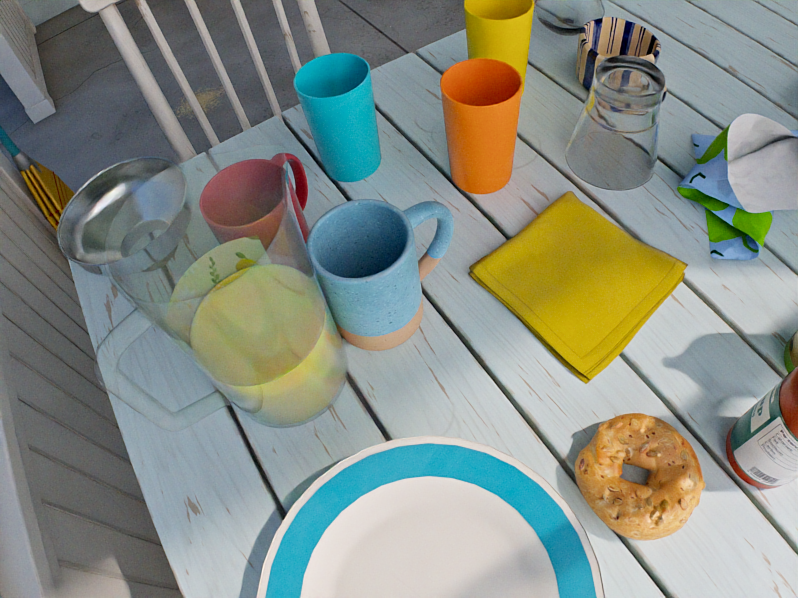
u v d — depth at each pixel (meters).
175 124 0.890
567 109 0.613
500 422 0.431
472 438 0.426
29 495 0.584
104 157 1.827
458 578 0.356
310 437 0.440
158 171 0.554
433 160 0.592
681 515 0.353
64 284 1.213
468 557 0.363
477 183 0.540
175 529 0.410
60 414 0.850
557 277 0.490
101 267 0.476
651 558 0.364
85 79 2.134
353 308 0.414
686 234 0.506
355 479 0.387
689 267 0.486
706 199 0.515
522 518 0.363
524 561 0.357
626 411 0.423
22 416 0.727
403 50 1.951
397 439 0.398
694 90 0.614
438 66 0.679
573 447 0.414
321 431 0.442
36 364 0.861
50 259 1.201
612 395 0.432
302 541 0.368
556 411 0.430
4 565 0.517
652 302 0.464
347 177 0.575
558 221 0.521
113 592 0.690
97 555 0.710
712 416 0.412
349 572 0.365
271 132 0.644
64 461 0.776
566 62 0.660
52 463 0.738
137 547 0.843
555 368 0.449
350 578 0.363
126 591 0.725
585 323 0.463
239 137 0.646
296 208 0.472
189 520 0.413
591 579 0.334
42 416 0.786
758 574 0.347
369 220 0.441
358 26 2.073
